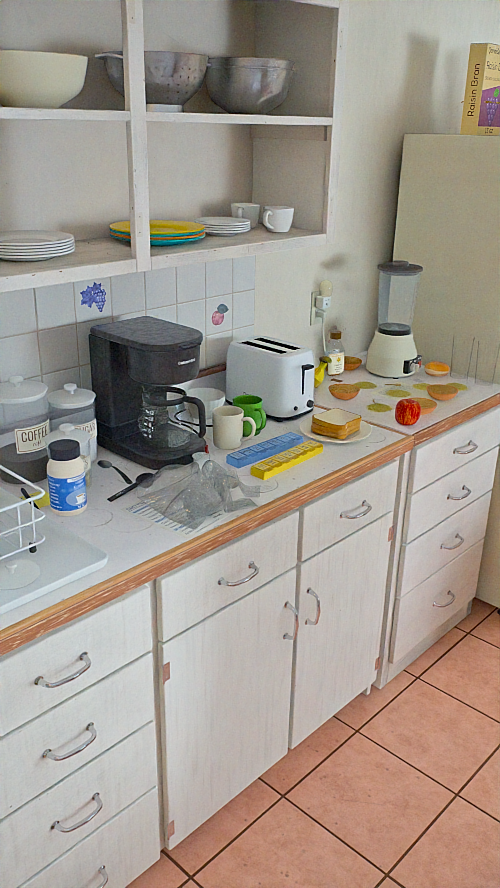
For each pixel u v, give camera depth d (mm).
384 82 2556
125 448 1901
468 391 2492
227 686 1805
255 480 1829
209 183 2118
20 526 1440
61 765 1468
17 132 1676
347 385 2419
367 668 2331
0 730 1331
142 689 1581
